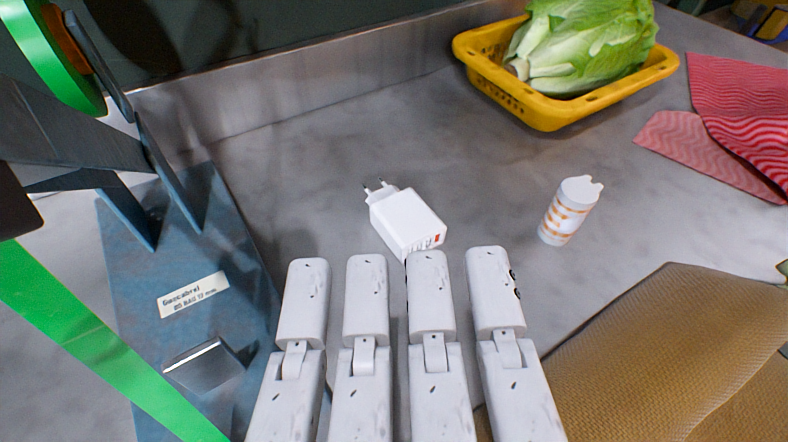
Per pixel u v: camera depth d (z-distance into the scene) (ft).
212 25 1.165
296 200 1.201
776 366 0.868
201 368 0.701
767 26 2.259
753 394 0.824
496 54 1.674
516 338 0.362
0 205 0.246
